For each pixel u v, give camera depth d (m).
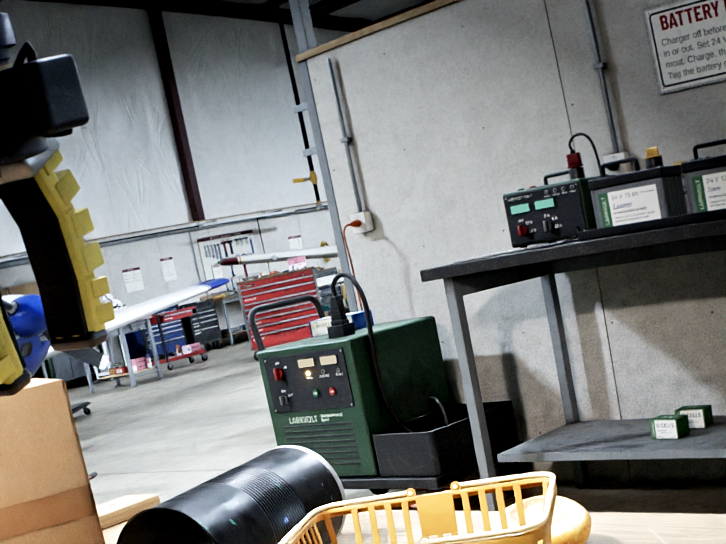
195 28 20.719
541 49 3.748
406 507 0.756
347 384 4.014
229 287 21.282
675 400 3.858
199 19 20.774
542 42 3.735
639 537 0.833
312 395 4.159
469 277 3.637
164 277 20.183
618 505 3.799
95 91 19.217
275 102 22.278
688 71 3.398
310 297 4.571
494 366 4.369
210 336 20.304
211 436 7.962
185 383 13.672
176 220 20.650
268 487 0.869
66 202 0.406
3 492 0.869
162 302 12.104
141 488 6.331
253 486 0.860
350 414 4.058
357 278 4.719
